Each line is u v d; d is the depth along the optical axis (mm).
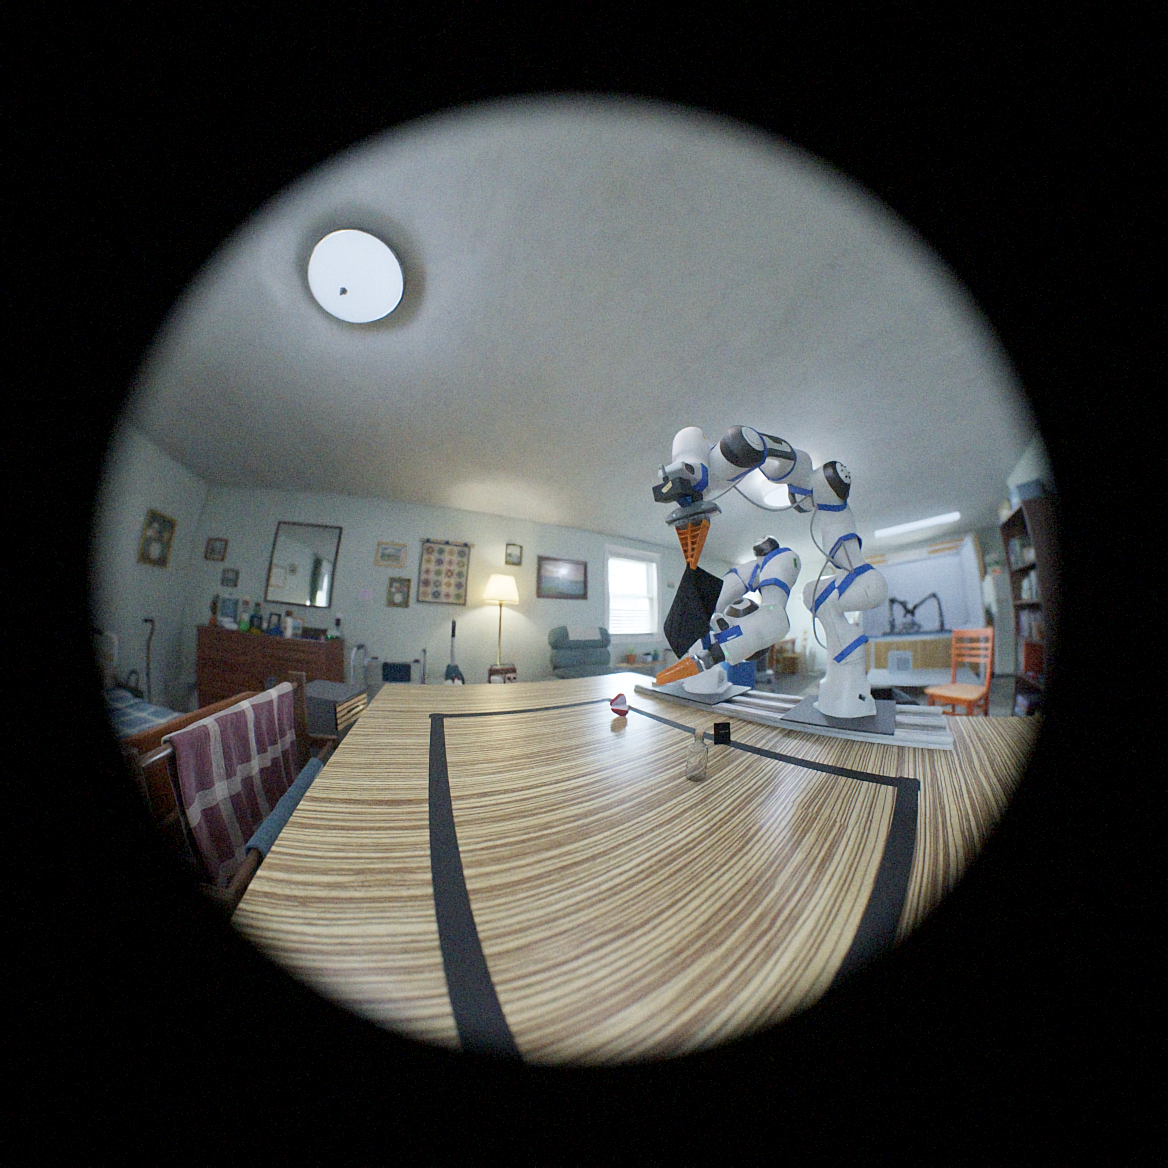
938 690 932
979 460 692
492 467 1874
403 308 630
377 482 1928
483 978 75
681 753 520
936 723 266
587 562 3190
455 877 184
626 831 286
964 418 532
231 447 992
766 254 400
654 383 1089
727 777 393
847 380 761
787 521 2586
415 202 275
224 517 1378
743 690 871
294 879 99
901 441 963
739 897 144
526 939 121
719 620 564
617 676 1461
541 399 1227
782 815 253
